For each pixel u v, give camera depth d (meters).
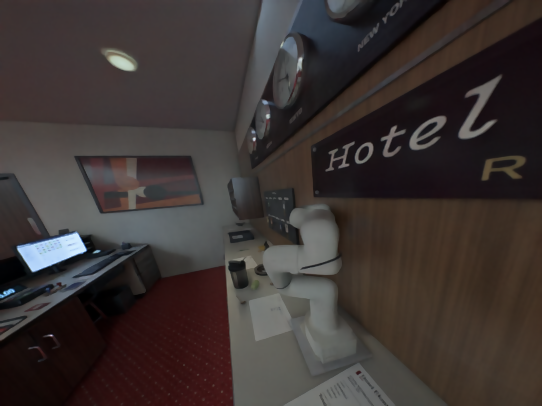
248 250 1.341
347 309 0.591
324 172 0.500
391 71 0.298
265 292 0.756
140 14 0.761
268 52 0.778
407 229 0.332
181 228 2.277
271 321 0.583
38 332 0.839
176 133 2.005
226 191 2.359
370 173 0.352
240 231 1.920
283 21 0.610
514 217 0.206
